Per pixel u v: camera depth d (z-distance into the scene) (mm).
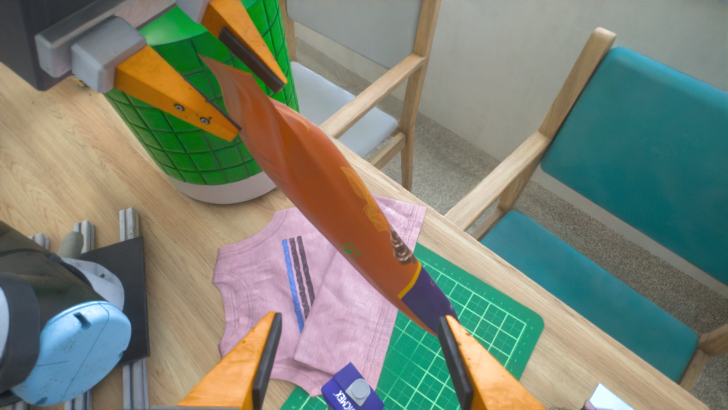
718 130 599
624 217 782
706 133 611
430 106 1596
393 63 1034
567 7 995
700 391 1153
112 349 355
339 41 1120
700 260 719
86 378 343
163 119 456
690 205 677
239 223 612
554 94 1173
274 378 487
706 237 687
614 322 815
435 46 1379
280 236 595
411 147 1249
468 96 1418
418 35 948
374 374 483
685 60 890
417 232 593
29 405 470
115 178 666
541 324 514
